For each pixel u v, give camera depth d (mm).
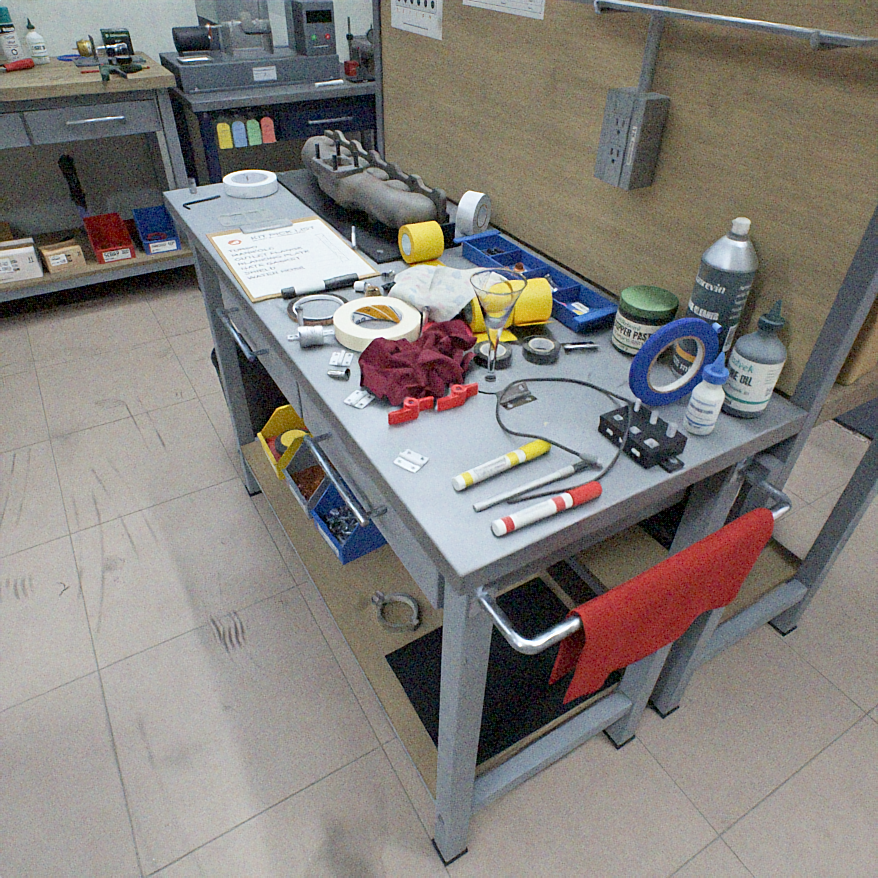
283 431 1842
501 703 1221
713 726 1441
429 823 1277
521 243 1313
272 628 1616
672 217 943
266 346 1176
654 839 1262
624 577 1510
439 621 1407
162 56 2786
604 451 774
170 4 2831
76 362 2539
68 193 3024
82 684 1491
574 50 1004
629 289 939
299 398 1098
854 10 667
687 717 1457
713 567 783
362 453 772
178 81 2674
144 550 1804
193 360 2566
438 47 1306
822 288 786
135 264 2797
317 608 1665
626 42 918
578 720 1258
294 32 2857
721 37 797
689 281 952
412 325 951
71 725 1416
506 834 1264
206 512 1922
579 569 1574
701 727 1439
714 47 809
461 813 1106
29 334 2697
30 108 2324
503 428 796
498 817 1288
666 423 780
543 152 1136
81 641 1578
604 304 1024
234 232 1265
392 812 1291
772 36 745
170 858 1222
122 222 2816
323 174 1314
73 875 1197
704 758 1386
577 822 1283
